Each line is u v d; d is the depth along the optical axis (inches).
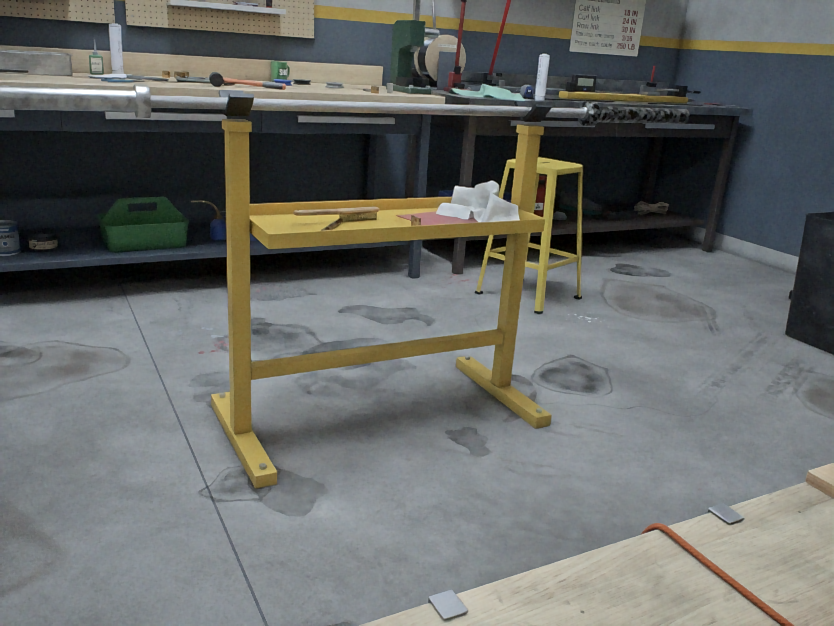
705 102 188.40
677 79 195.62
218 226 135.56
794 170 168.48
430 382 102.04
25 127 107.74
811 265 123.79
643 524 73.94
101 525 68.13
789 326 129.10
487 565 66.44
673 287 153.63
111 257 121.97
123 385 95.00
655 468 84.35
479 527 71.67
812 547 33.98
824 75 160.06
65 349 104.27
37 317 114.81
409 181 166.22
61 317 115.47
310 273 145.94
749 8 174.62
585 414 95.99
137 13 132.02
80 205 138.89
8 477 74.27
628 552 32.73
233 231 74.41
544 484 79.64
